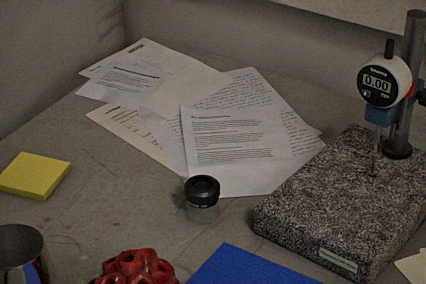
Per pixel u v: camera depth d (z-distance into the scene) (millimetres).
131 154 1196
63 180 1148
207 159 1183
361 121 1264
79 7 1448
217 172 1158
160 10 1513
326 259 1000
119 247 1040
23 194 1118
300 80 1359
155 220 1081
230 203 1109
